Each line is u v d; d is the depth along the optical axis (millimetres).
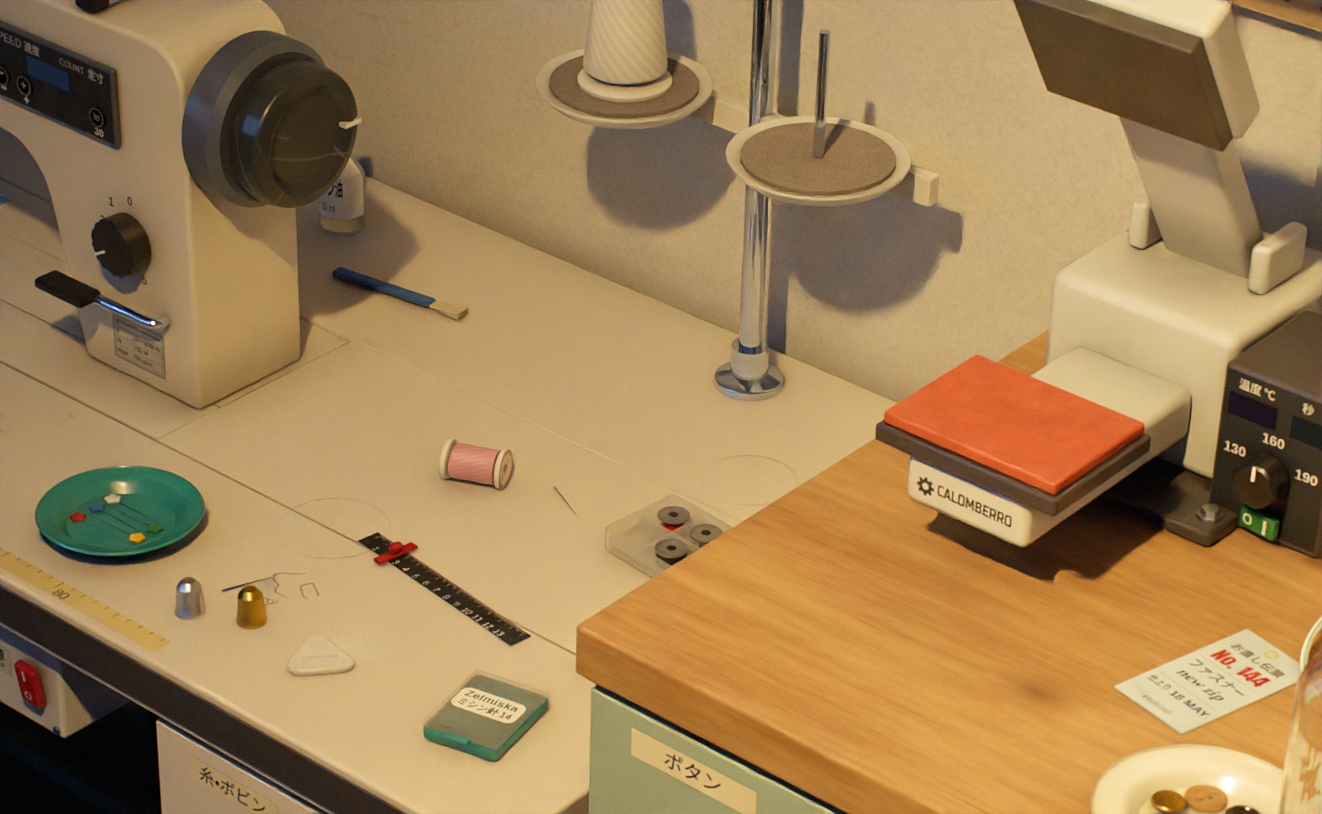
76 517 2090
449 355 2292
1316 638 1773
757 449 2195
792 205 2266
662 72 2157
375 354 2291
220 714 1942
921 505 1877
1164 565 1830
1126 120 1823
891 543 1842
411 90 2476
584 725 1925
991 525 1781
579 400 2244
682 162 2319
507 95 2409
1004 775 1661
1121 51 1728
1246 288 1887
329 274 2389
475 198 2475
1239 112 1742
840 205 2051
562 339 2316
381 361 2283
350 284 2377
